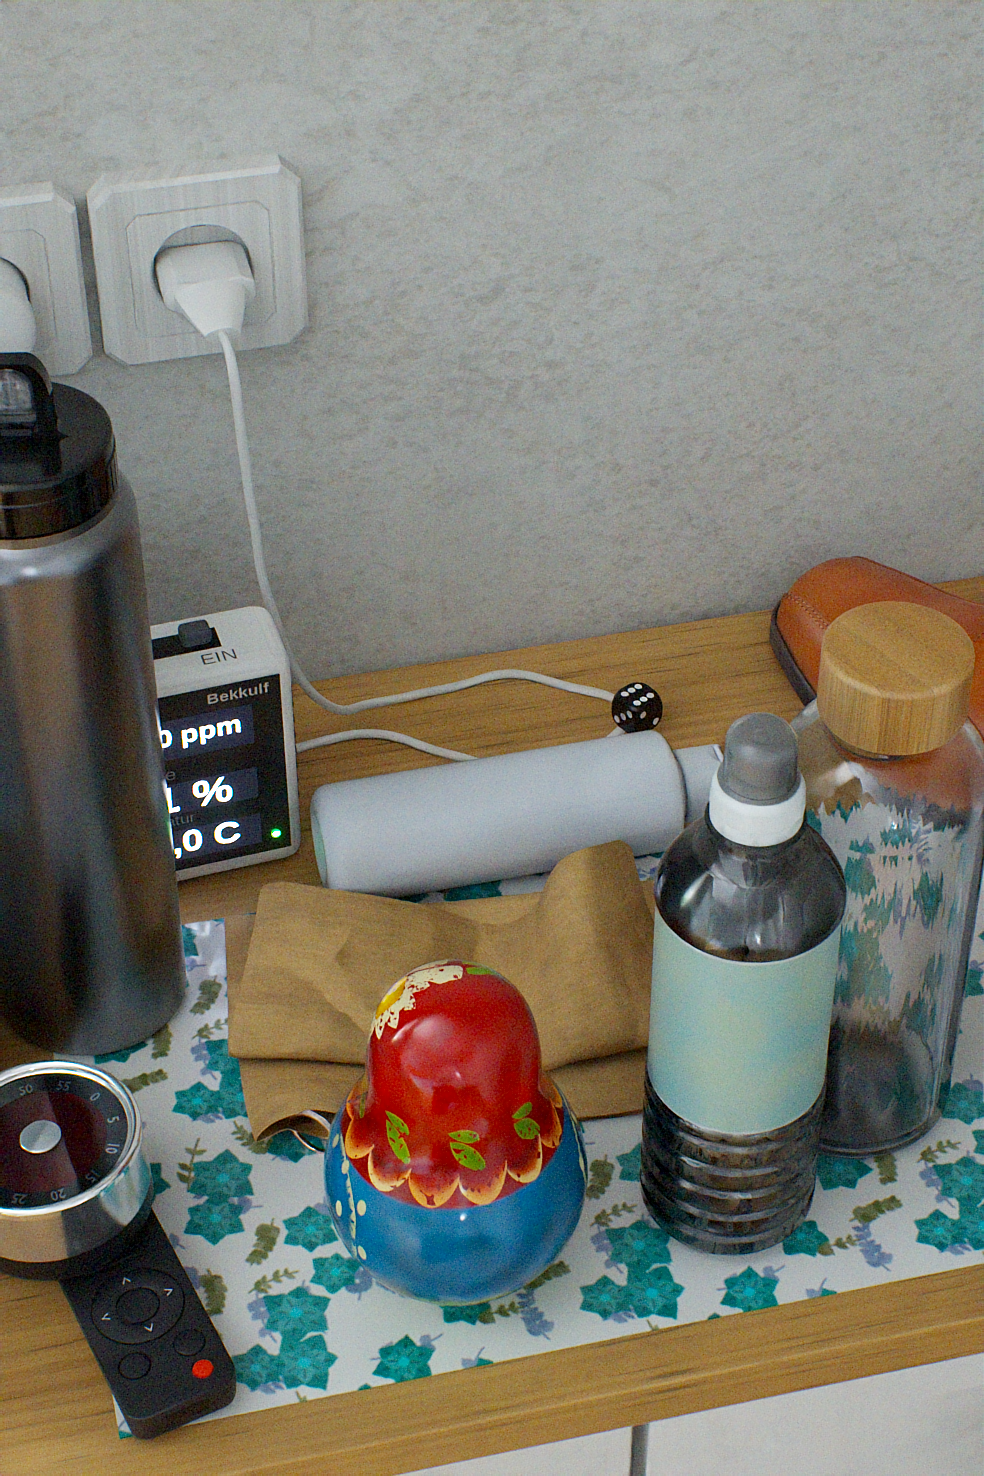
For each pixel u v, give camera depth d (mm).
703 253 1171
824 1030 960
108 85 1059
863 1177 1051
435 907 1137
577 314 1176
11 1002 1089
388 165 1109
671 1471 1025
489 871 1144
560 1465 1005
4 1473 958
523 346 1180
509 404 1197
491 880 1153
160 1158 1058
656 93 1117
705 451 1239
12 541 934
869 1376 1012
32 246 1082
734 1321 1005
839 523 1284
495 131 1111
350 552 1228
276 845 1166
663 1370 989
